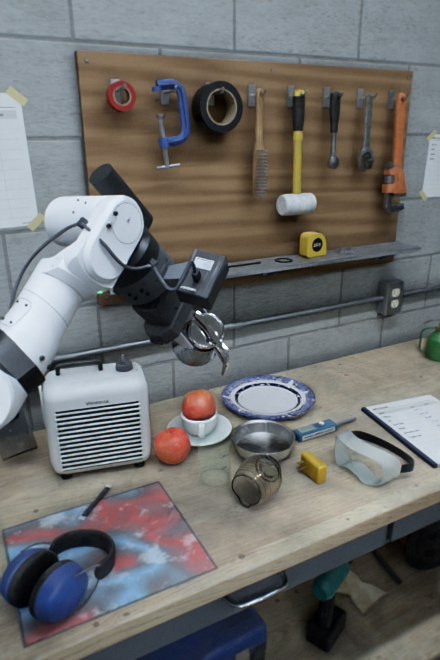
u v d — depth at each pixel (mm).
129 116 1231
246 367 1640
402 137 1563
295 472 1172
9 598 799
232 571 908
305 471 1162
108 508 1062
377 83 1525
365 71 1494
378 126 1573
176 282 695
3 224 1193
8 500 1089
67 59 1154
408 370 1671
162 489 1117
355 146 1556
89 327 1362
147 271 687
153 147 1279
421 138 1691
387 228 1712
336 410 1433
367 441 1288
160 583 884
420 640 1506
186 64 1256
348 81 1478
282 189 1484
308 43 1409
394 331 1905
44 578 792
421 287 1901
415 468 1183
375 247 1654
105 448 1140
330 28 1425
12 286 1243
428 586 1685
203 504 1073
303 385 1526
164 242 1367
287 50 1387
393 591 1668
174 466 1197
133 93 1174
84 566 919
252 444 1257
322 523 1018
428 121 1683
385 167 1632
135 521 1025
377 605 1619
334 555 1106
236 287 1535
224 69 1303
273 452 1225
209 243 1428
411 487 1119
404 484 1129
